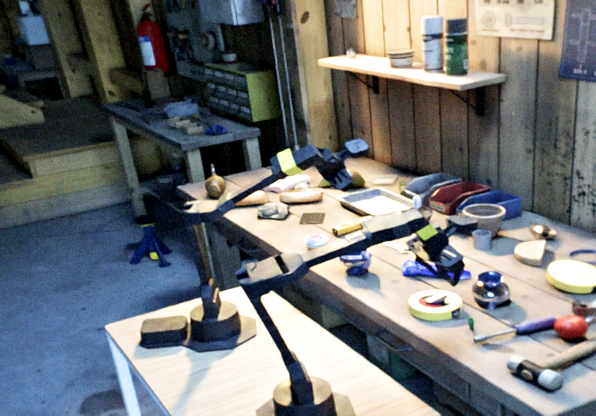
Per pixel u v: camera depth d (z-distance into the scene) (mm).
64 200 5032
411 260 2055
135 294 3820
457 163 2646
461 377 1637
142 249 4179
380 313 1856
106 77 5615
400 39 2694
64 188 5003
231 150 4441
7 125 5629
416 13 2573
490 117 2425
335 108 3241
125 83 5348
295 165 1817
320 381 1682
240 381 1840
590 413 1481
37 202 4957
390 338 1931
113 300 3778
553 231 2241
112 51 5569
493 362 1609
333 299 2161
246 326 2080
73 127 5503
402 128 2861
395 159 2972
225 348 1981
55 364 3243
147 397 2942
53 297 3874
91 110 6045
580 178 2189
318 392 1643
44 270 4217
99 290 3904
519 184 2414
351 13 2900
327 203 2639
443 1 2441
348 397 1726
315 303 2820
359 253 2109
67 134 5304
